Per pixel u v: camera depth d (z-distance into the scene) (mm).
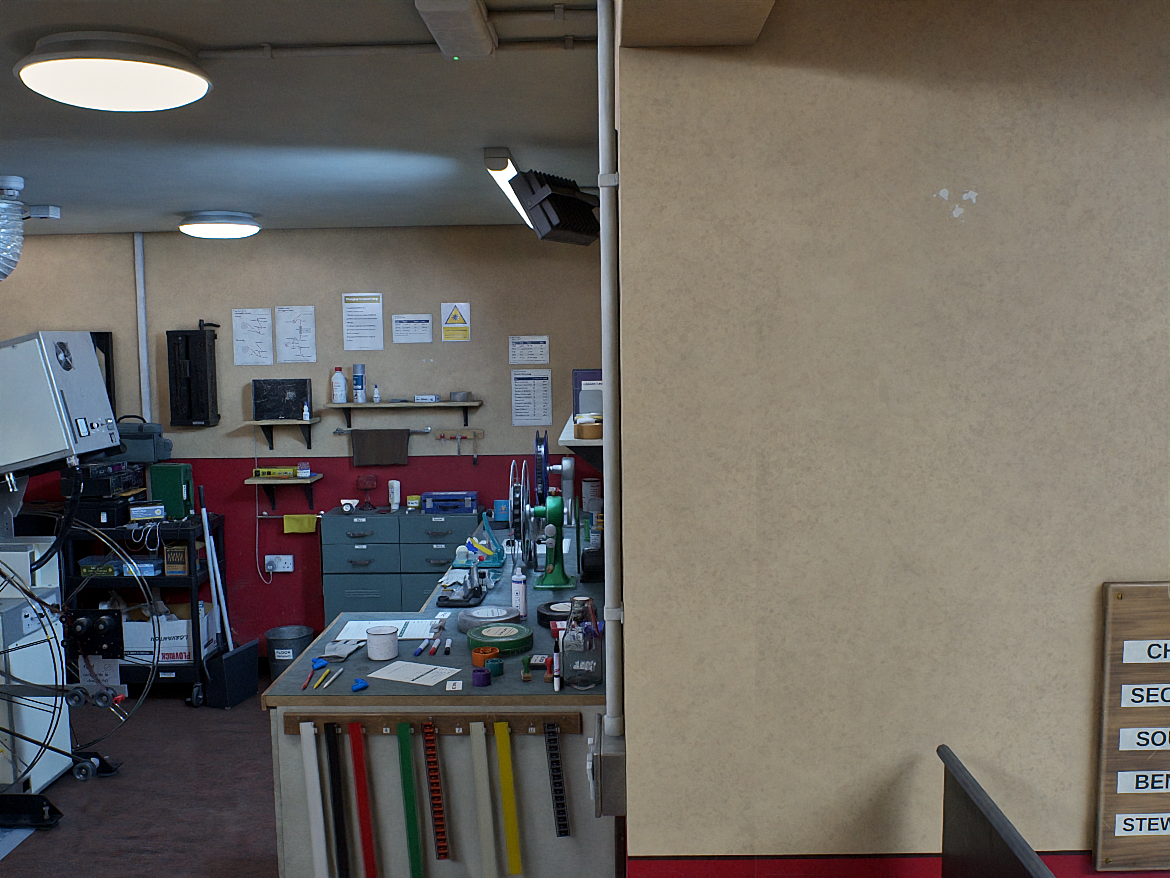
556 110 2771
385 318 5603
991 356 1198
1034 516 1214
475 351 5609
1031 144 1176
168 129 2917
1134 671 1211
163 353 5646
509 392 5625
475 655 2959
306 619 5761
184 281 5609
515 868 2723
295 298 5604
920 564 1222
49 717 4248
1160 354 1194
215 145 3172
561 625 3250
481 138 3145
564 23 1998
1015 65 1169
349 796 2752
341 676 2879
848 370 1203
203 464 5696
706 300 1200
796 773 1247
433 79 2416
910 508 1216
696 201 1190
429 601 3698
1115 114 1171
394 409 5646
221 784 4347
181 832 3916
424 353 5616
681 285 1199
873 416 1207
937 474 1212
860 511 1217
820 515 1219
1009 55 1168
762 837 1255
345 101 2622
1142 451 1204
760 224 1191
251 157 3393
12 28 1944
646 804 1255
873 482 1214
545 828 2748
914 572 1223
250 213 4876
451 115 2812
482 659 2950
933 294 1193
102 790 4290
